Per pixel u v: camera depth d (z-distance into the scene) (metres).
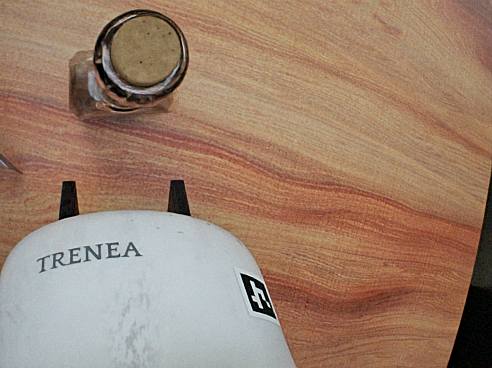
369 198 0.354
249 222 0.305
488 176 0.433
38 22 0.221
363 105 0.341
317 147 0.324
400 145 0.364
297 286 0.330
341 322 0.356
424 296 0.404
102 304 0.070
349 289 0.355
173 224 0.093
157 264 0.081
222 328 0.076
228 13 0.280
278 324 0.092
